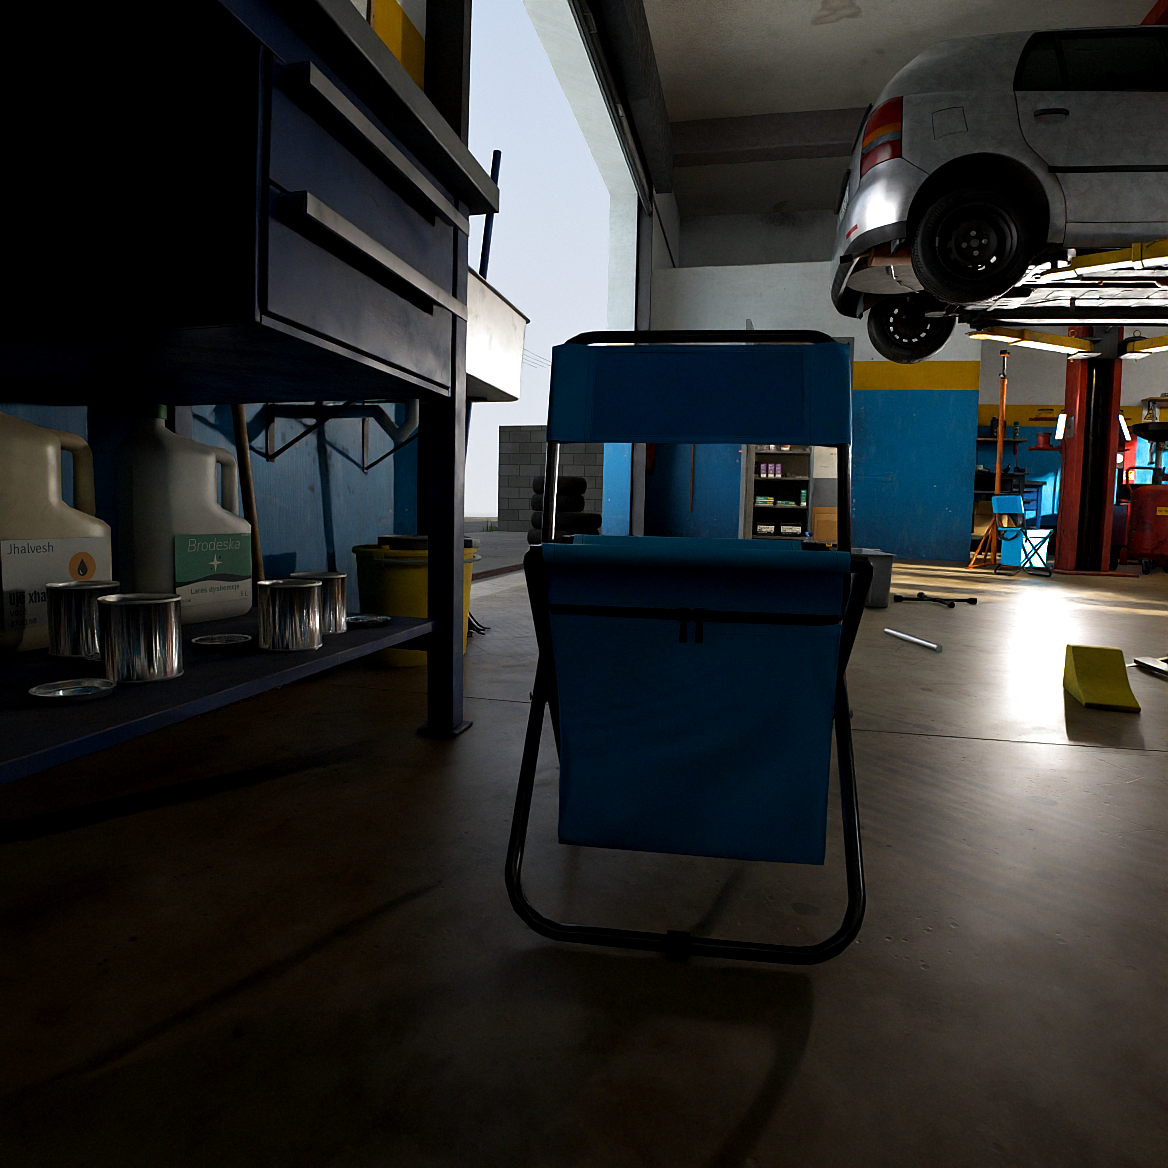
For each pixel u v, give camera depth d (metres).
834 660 0.571
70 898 0.621
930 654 1.913
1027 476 8.803
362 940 0.584
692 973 0.551
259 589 0.850
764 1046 0.471
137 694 0.634
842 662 0.609
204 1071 0.432
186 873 0.678
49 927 0.574
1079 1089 0.424
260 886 0.662
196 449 1.017
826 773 0.580
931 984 0.536
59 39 0.681
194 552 1.018
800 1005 0.513
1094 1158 0.372
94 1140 0.373
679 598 0.584
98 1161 0.360
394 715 1.243
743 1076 0.444
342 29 0.686
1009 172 3.483
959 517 6.616
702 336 0.812
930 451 6.630
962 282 3.465
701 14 5.496
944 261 3.488
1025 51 3.412
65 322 0.710
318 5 0.648
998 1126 0.399
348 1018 0.489
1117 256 3.277
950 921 0.624
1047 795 0.920
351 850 0.742
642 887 0.683
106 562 0.899
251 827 0.786
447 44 2.195
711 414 0.803
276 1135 0.388
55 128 0.696
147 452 0.960
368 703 1.315
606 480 6.493
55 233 0.705
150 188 0.673
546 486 0.811
